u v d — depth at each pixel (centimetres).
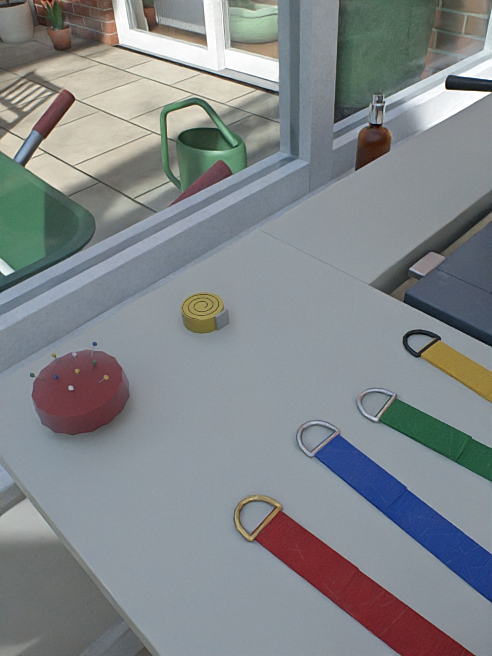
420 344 47.2
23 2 402.7
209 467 39.4
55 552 73.1
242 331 49.6
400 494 36.7
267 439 40.9
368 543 34.7
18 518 65.3
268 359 46.9
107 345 49.2
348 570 33.2
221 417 42.6
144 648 100.9
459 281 53.0
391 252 57.1
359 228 60.7
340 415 42.1
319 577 33.0
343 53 188.9
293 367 46.0
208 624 31.6
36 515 67.3
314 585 32.7
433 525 35.1
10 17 387.1
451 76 44.8
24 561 69.5
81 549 35.4
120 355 48.2
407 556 33.9
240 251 58.7
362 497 37.0
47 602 76.8
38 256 106.6
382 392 43.3
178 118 280.7
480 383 43.3
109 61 356.5
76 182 235.8
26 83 334.3
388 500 36.4
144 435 41.7
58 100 135.9
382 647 30.3
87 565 34.7
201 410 43.2
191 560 34.5
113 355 48.2
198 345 48.6
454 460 38.5
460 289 52.1
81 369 41.2
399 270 57.3
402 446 39.8
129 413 43.4
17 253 112.2
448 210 62.5
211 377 45.7
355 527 35.5
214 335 49.4
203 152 183.0
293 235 60.4
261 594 32.7
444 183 66.9
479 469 37.9
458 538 34.4
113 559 34.8
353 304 51.5
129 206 218.4
